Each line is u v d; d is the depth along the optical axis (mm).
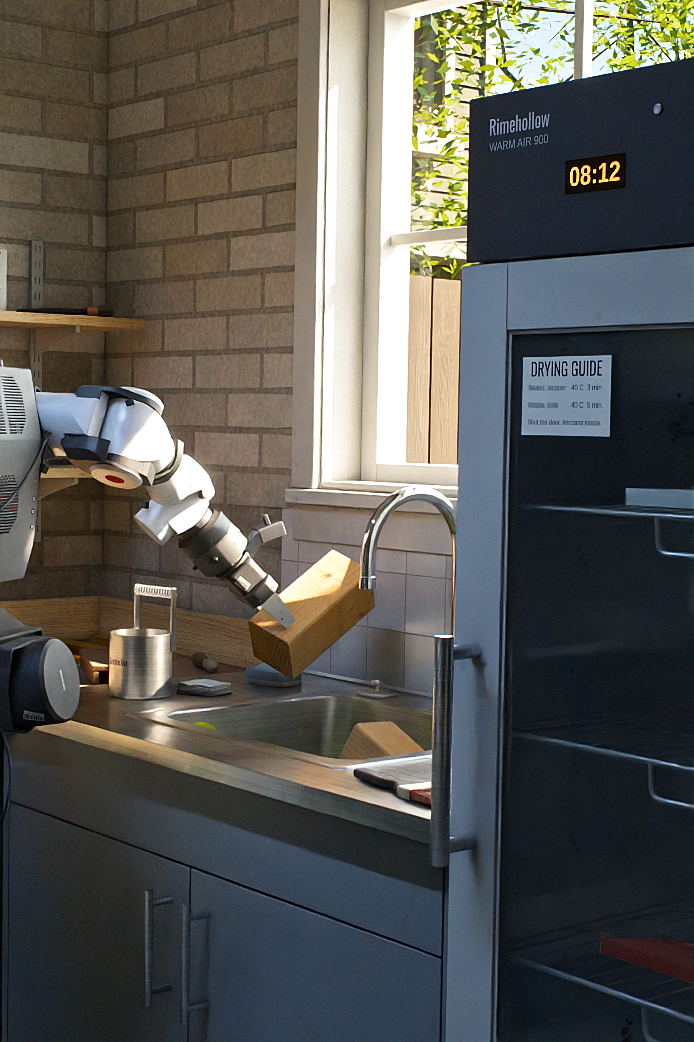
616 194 1839
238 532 2786
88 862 2718
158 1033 2575
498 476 1977
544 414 1919
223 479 3422
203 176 3453
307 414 3184
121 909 2647
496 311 1974
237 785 2339
